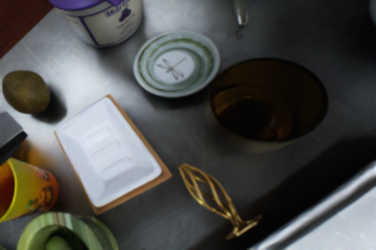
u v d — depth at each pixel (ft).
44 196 0.992
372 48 0.714
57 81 1.341
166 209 0.886
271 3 0.907
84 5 0.937
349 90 0.717
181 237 0.835
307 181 0.709
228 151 0.841
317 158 0.712
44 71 1.414
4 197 1.097
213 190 0.754
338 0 0.796
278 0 0.897
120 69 1.164
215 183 0.785
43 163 1.225
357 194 0.637
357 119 0.688
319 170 0.702
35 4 5.810
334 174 0.681
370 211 0.617
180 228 0.845
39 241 0.883
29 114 1.372
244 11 0.938
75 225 0.750
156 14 1.153
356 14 0.759
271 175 0.759
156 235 0.877
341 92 0.726
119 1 0.859
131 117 1.064
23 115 1.393
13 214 0.824
